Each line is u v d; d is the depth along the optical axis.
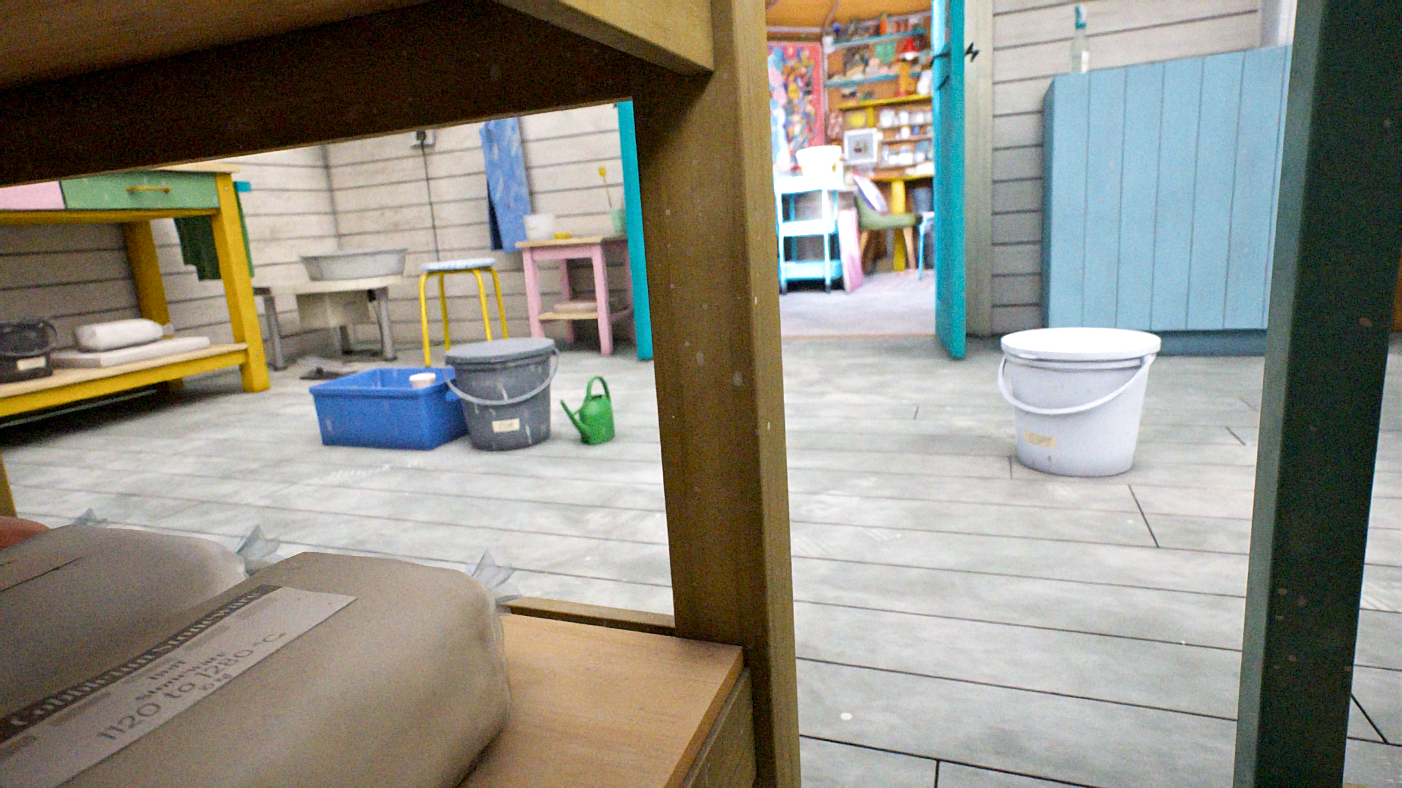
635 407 2.368
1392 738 0.764
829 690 0.902
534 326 3.458
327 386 2.211
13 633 0.438
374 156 4.033
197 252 3.215
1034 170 2.939
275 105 0.673
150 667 0.366
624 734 0.479
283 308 3.909
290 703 0.339
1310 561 0.419
